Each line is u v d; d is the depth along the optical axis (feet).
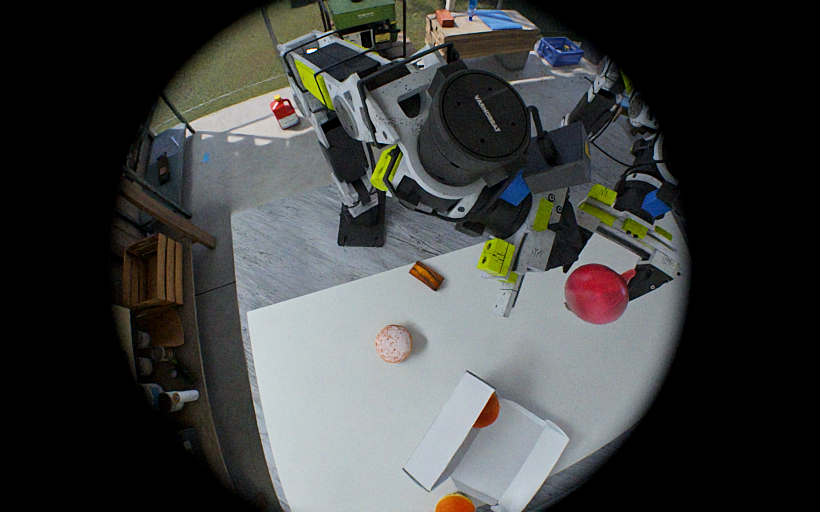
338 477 1.728
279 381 1.964
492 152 0.453
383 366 1.995
